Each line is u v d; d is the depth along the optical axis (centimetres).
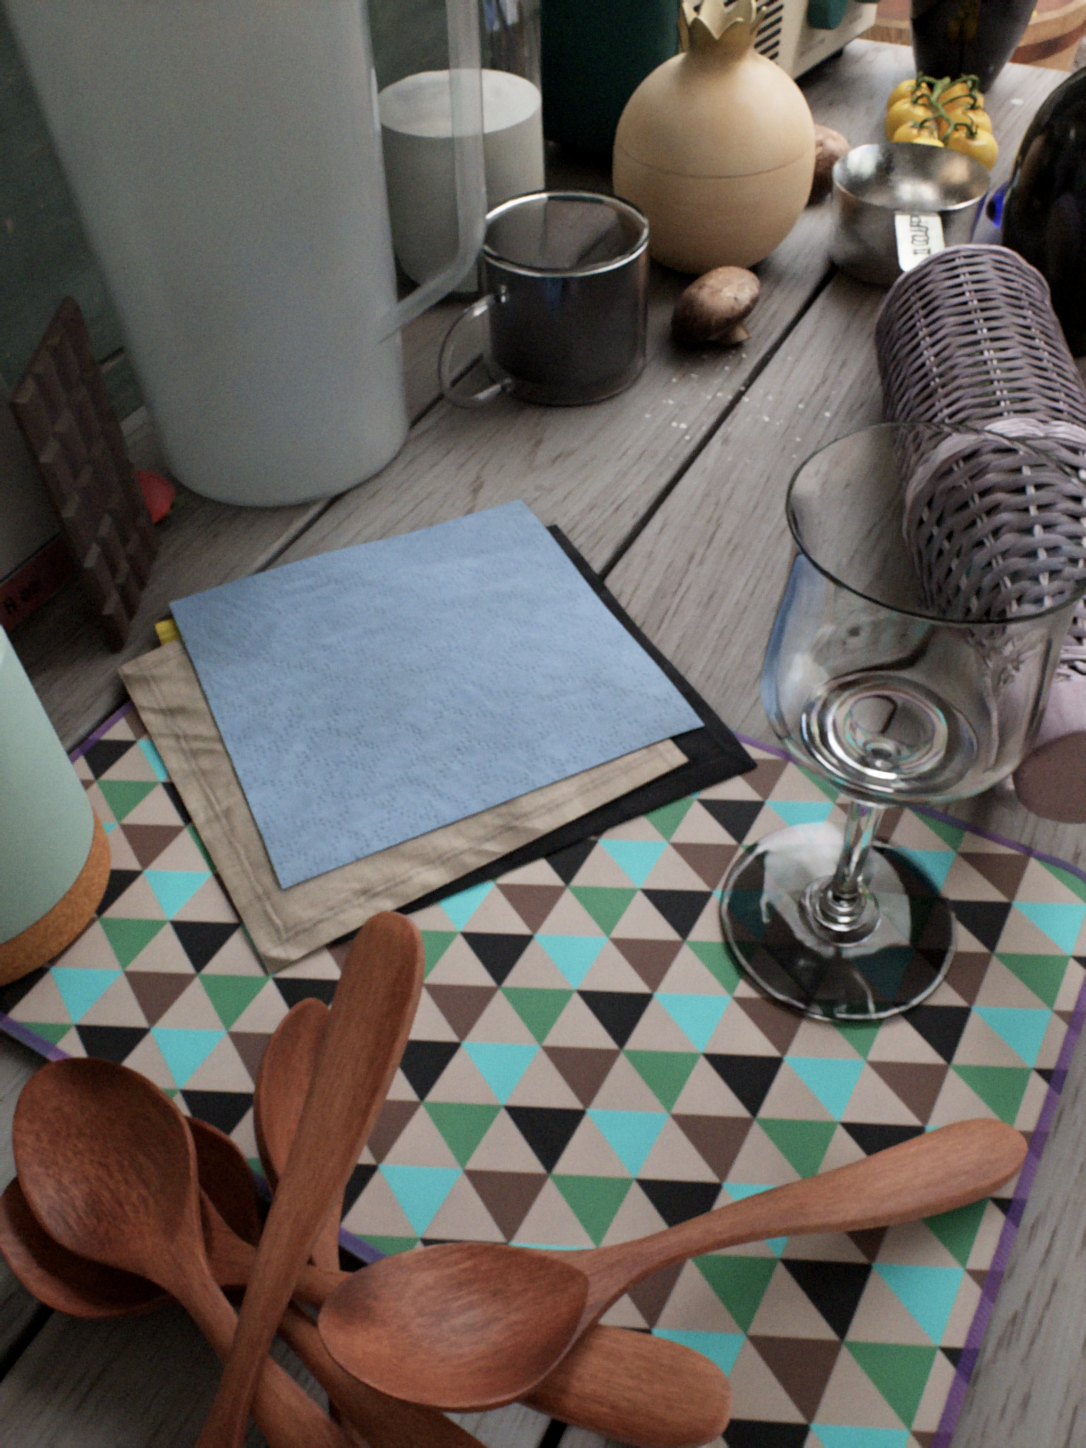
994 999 37.4
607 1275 28.5
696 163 61.6
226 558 53.5
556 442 58.4
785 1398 30.2
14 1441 30.6
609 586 51.4
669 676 47.1
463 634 48.3
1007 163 77.0
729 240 64.2
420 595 50.1
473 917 40.0
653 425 59.1
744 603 50.4
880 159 69.3
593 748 44.1
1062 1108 35.4
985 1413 30.3
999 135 79.7
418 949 30.3
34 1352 32.0
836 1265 32.3
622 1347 27.5
